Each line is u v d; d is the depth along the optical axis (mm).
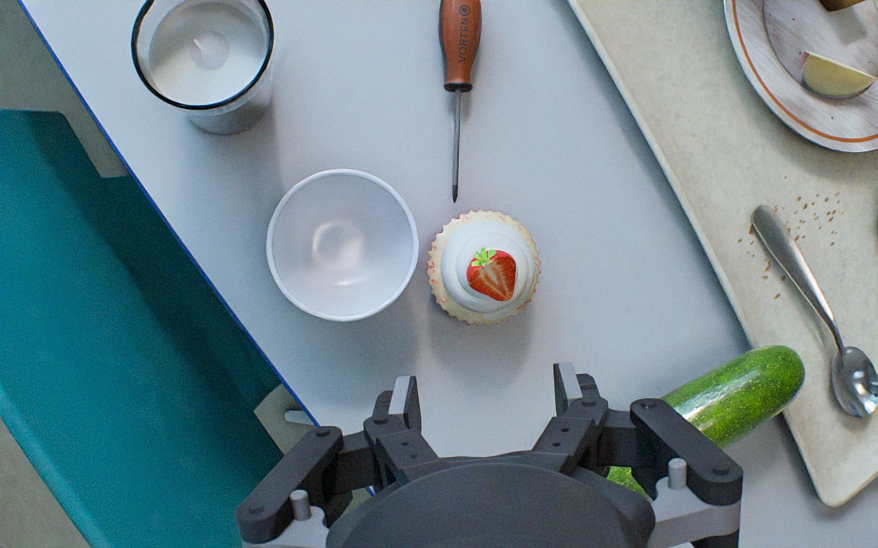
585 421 231
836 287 566
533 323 528
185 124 485
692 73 540
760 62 530
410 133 510
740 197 549
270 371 742
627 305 539
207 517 509
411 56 508
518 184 523
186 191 487
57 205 549
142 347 559
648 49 534
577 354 534
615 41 529
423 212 513
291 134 497
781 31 545
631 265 538
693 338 548
